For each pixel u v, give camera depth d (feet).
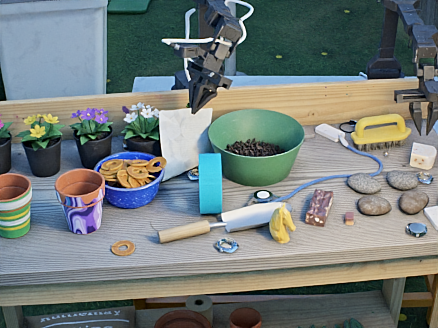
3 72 10.383
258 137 6.714
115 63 14.396
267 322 7.788
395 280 7.710
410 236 5.721
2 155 6.356
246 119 6.669
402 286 7.764
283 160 6.135
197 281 5.772
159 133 6.500
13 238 5.752
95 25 10.117
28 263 5.516
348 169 6.476
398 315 7.977
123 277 5.537
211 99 6.846
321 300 8.041
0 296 5.677
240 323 7.531
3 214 5.587
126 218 5.954
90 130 6.475
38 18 9.971
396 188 6.198
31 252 5.619
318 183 6.313
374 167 6.496
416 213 5.925
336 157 6.630
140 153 6.283
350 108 7.028
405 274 5.948
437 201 6.080
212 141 6.227
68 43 10.218
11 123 6.538
